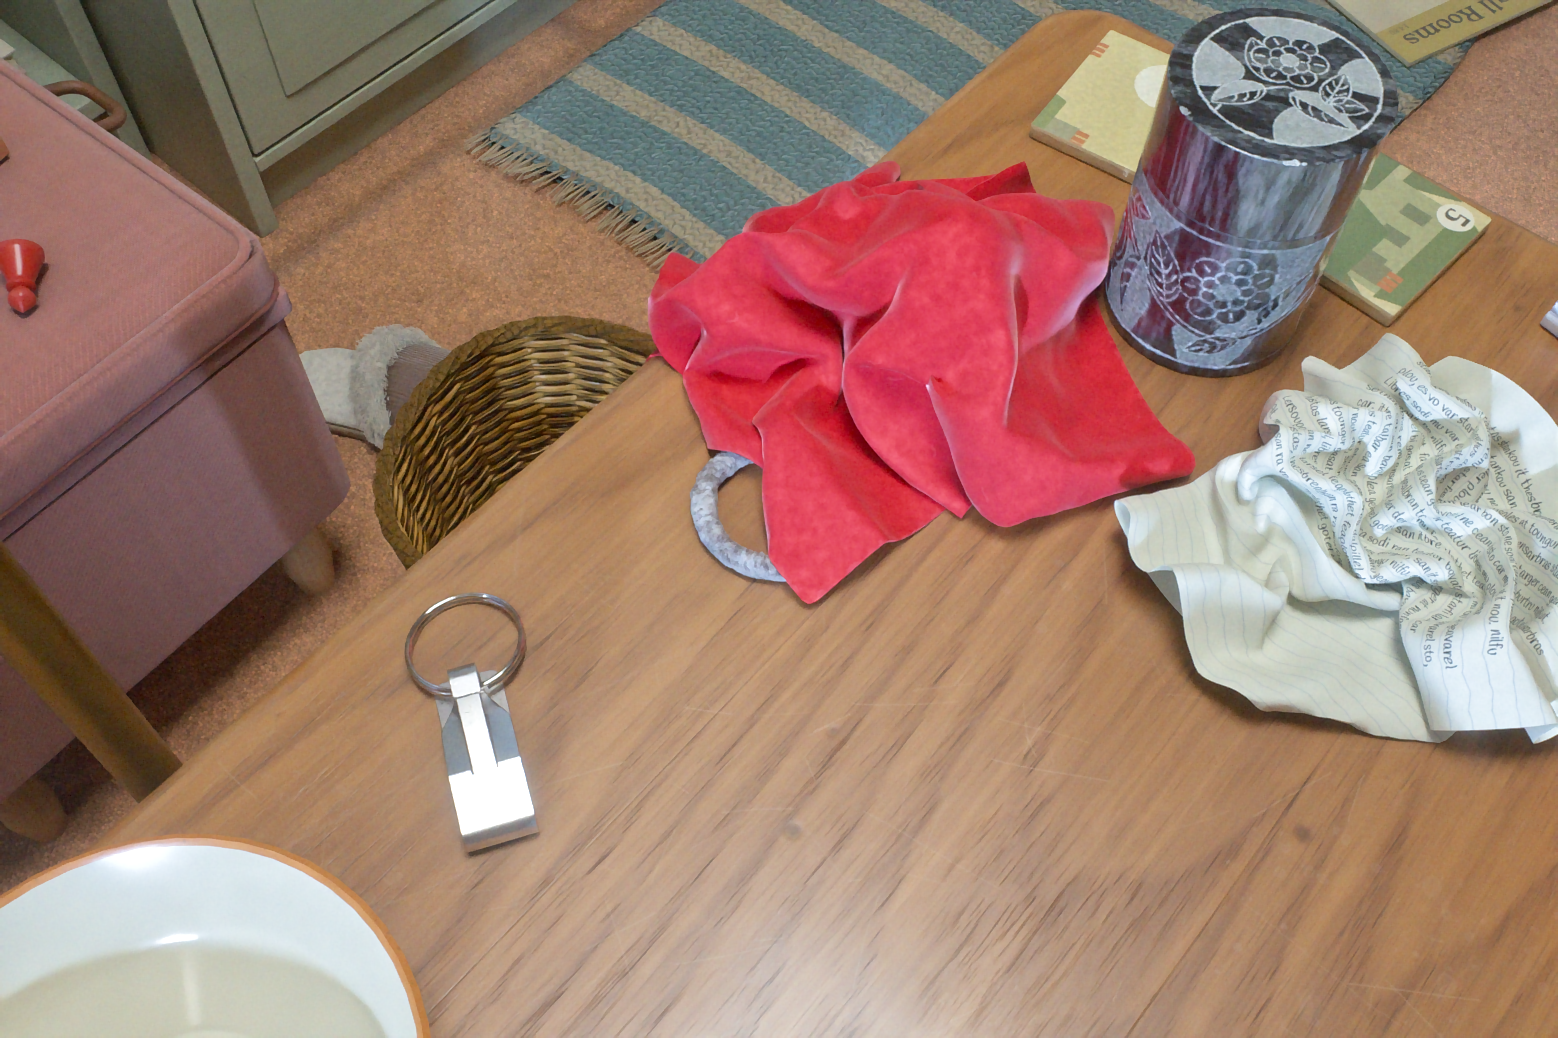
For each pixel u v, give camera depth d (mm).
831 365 532
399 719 477
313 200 1302
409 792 463
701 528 508
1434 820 464
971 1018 429
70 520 799
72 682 616
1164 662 492
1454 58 1407
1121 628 498
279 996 415
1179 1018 430
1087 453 510
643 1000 431
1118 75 631
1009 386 490
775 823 460
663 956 437
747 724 477
